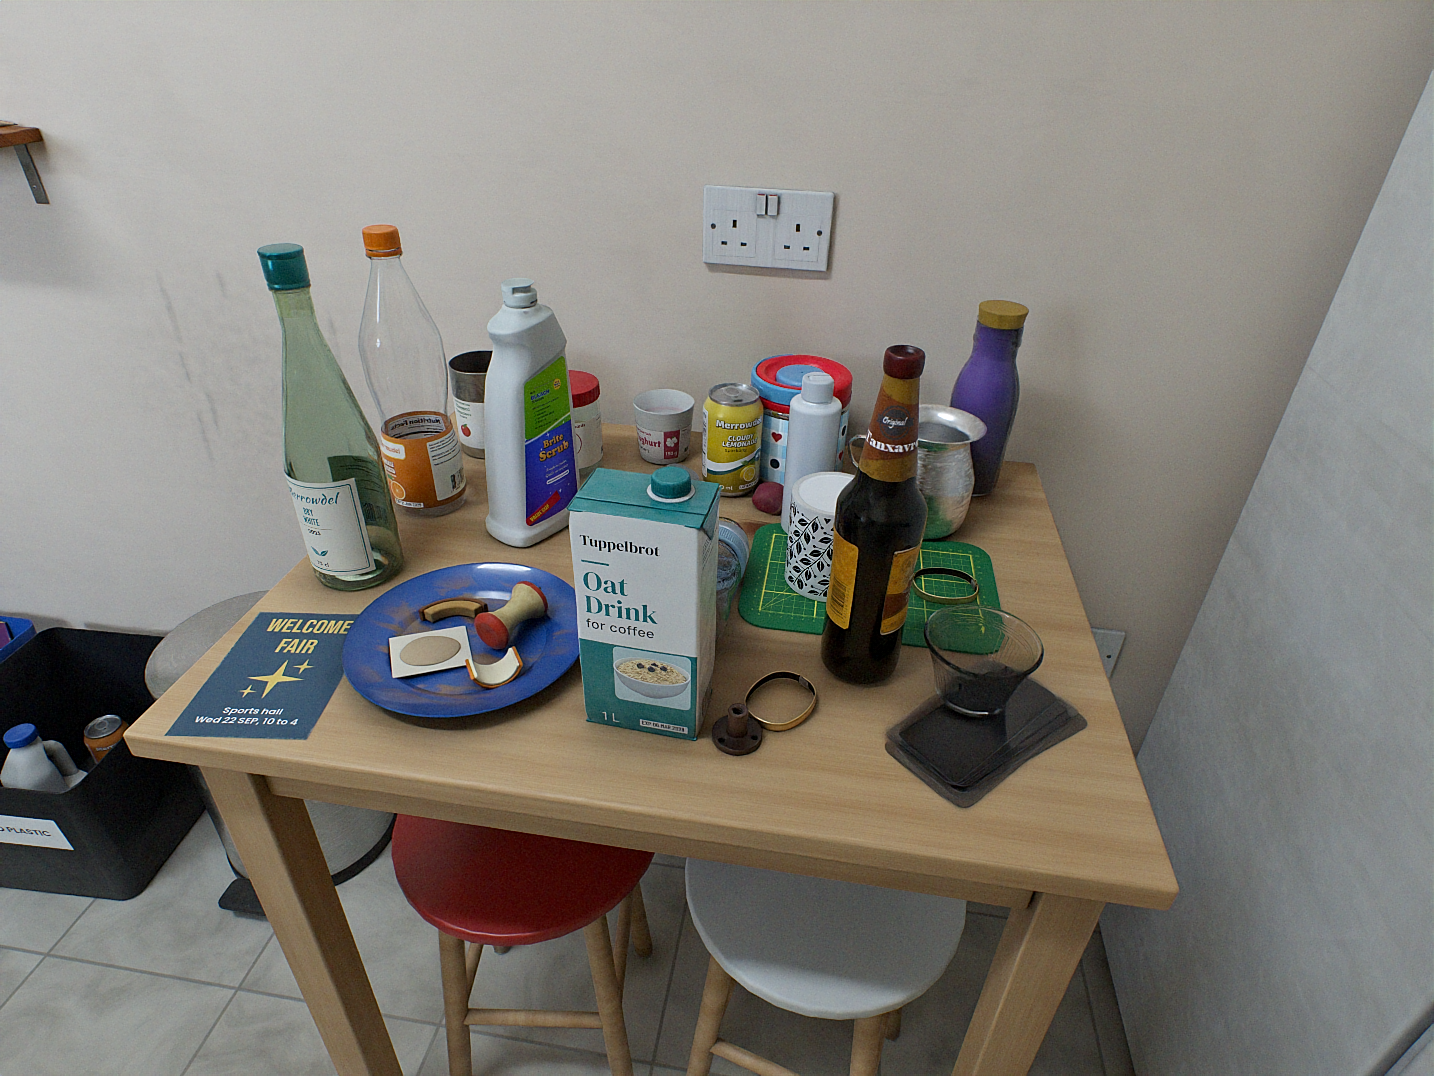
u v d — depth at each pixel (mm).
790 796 591
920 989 788
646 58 882
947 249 938
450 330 1084
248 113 976
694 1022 1187
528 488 815
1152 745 1165
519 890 858
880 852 562
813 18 840
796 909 848
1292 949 802
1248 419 988
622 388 1091
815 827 569
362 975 888
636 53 881
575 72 900
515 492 811
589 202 971
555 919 833
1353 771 742
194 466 1270
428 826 920
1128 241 905
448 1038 1004
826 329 1008
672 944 1283
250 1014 1180
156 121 998
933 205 916
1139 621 1160
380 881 1359
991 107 858
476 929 823
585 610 583
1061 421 1024
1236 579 983
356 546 749
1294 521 877
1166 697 1137
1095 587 1142
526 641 715
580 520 543
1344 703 765
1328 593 806
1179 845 1054
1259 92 817
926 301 972
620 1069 1028
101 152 1029
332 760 606
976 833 569
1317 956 765
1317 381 863
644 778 600
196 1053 1135
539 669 675
